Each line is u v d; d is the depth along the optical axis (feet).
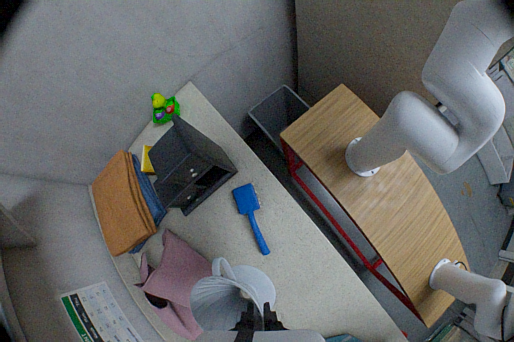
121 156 1.527
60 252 0.898
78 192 1.568
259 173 1.619
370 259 3.806
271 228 1.537
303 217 1.496
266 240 1.531
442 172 0.636
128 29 0.892
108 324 0.888
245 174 1.644
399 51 1.065
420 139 0.629
